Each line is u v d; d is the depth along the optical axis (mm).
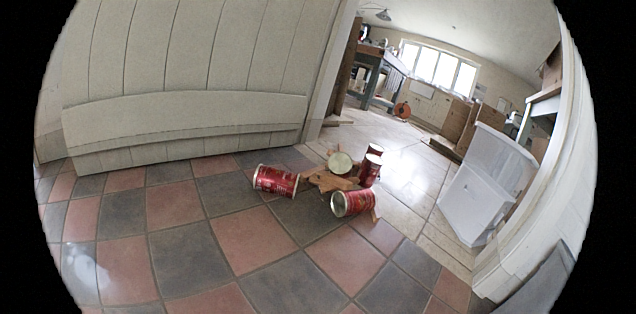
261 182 447
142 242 210
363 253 380
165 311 130
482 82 2604
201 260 252
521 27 674
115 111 238
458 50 2844
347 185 480
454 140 2128
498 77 2245
